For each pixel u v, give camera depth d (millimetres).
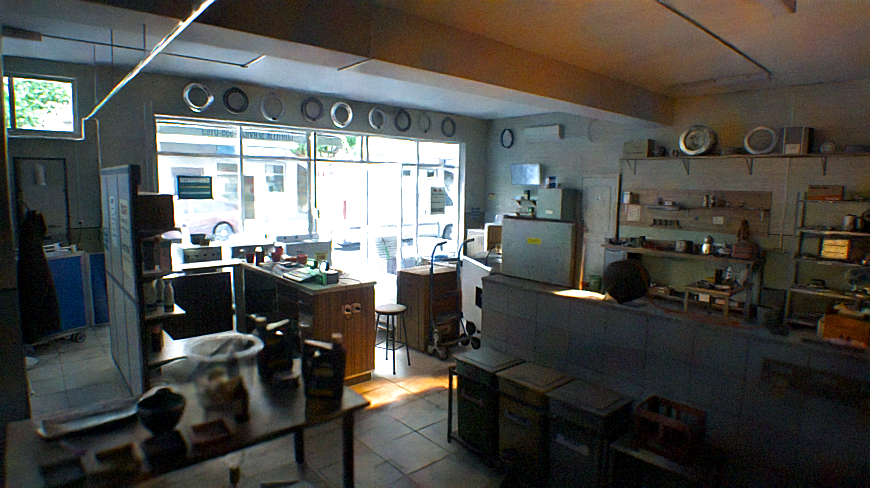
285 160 7916
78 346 5203
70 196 5913
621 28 4339
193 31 3182
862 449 1960
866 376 1941
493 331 3561
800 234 6454
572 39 4716
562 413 2683
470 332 5424
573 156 9109
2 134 2490
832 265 6204
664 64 5555
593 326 2928
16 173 5500
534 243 3408
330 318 4134
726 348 2362
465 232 10621
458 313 5321
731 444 2365
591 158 8826
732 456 2365
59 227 5608
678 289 7787
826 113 6137
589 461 2575
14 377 2625
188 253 6284
